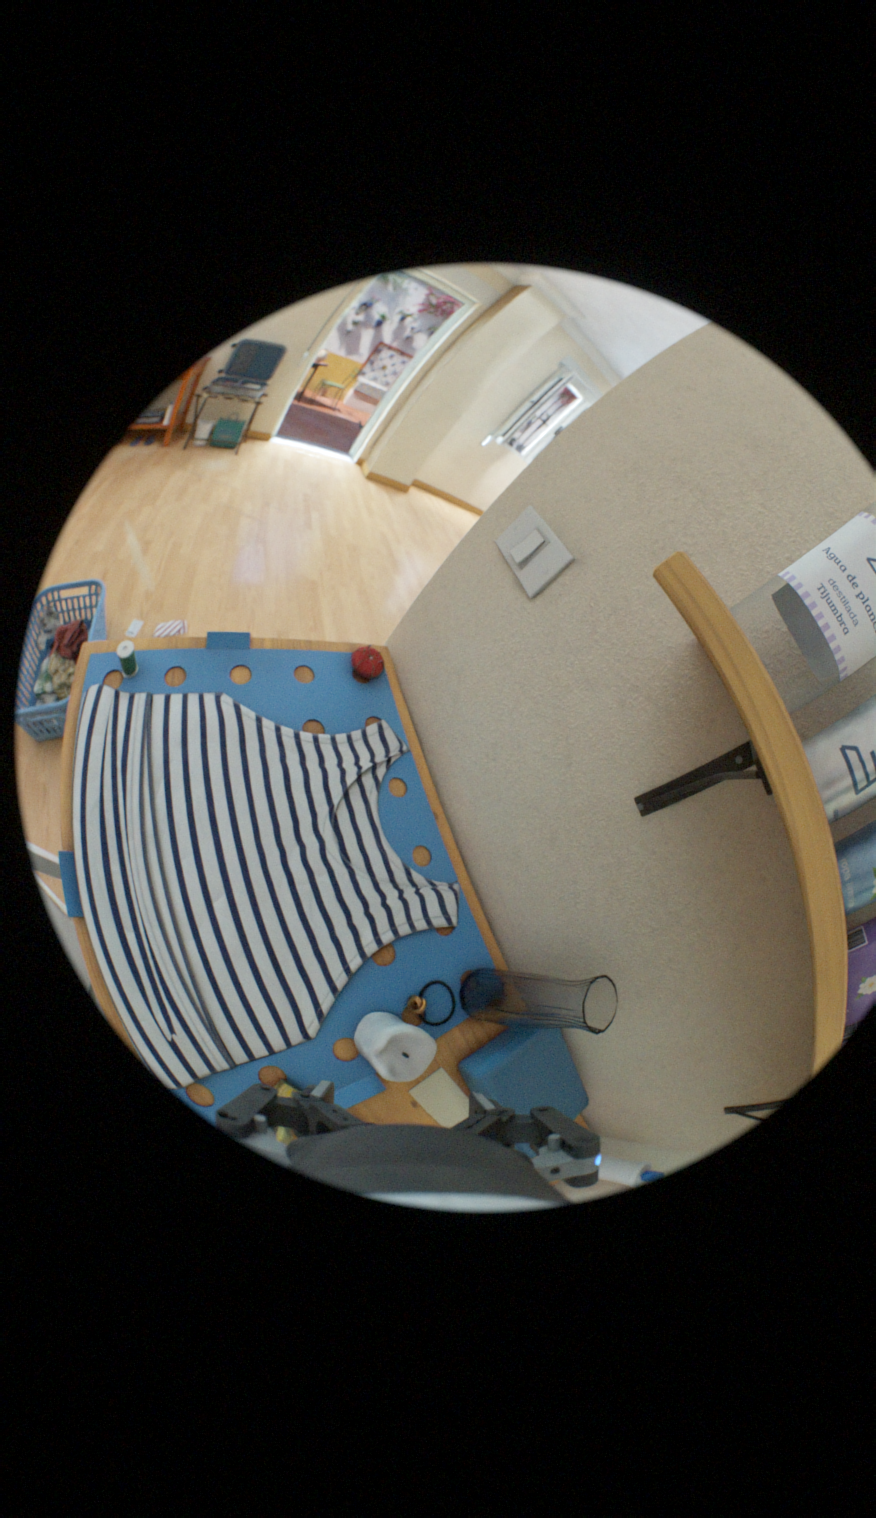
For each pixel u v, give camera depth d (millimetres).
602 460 295
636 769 319
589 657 347
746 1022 204
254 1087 63
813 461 128
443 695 524
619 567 309
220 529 1257
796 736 101
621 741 329
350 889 356
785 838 210
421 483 3177
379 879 388
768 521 189
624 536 298
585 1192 162
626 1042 313
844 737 123
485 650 454
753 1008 203
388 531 2305
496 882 472
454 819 528
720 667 124
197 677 331
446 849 481
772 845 219
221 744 323
